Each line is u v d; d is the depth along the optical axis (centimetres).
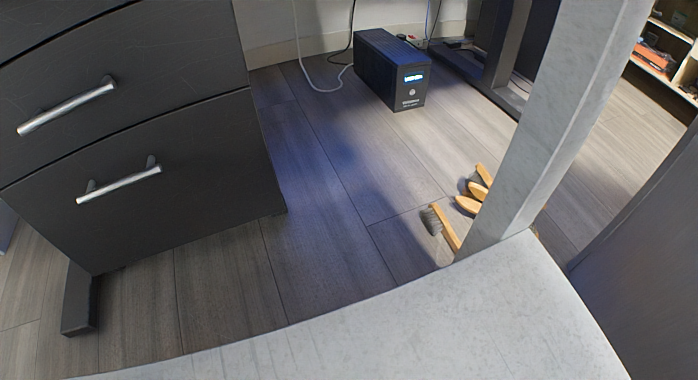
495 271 24.4
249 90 32.0
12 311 39.0
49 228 29.8
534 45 88.6
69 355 36.0
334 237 54.3
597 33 11.6
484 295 23.0
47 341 36.7
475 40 115.4
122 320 42.0
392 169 65.4
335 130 74.7
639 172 66.1
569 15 12.8
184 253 51.7
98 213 33.0
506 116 80.2
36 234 53.1
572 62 14.0
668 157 25.9
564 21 13.3
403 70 69.7
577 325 20.5
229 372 19.1
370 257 51.6
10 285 42.9
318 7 94.0
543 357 19.1
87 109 23.6
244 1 81.9
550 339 20.0
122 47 21.6
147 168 29.8
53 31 16.6
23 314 39.2
